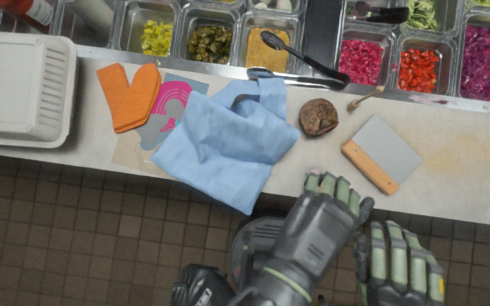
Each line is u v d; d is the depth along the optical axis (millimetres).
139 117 426
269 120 353
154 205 1356
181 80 444
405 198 435
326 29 463
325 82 435
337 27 462
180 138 428
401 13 472
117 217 1353
